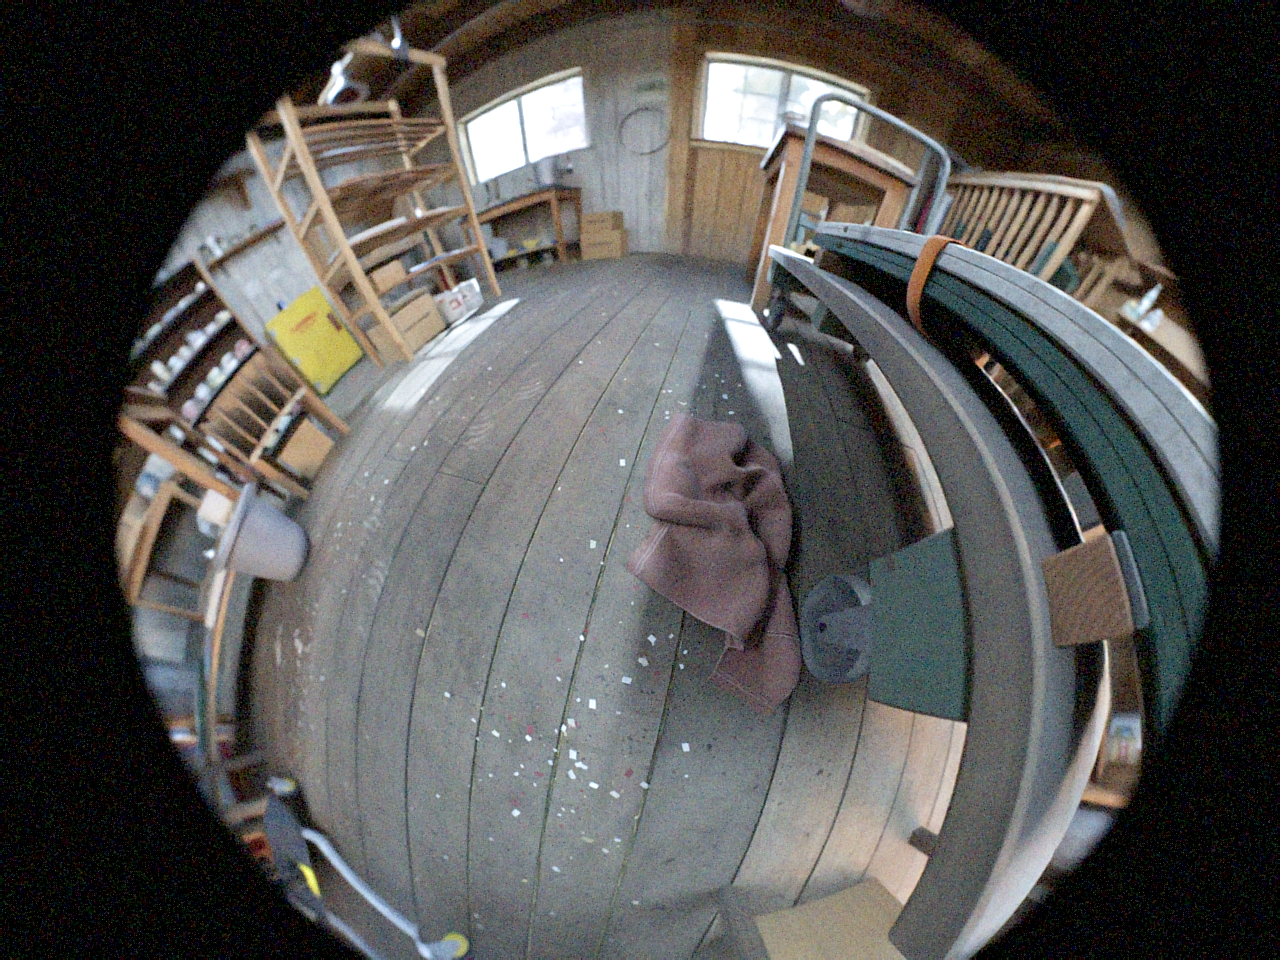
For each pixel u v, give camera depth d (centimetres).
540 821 13.2
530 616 30.3
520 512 38.3
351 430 51.1
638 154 85.9
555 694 25.1
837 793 15.4
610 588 33.3
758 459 42.9
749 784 18.7
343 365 83.9
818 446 48.8
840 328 27.4
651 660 28.7
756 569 29.5
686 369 60.0
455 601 29.7
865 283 26.8
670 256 169.0
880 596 13.4
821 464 46.3
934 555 9.5
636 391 54.3
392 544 32.4
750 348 68.9
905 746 17.1
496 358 64.8
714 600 31.6
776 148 30.5
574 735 22.4
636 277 114.7
